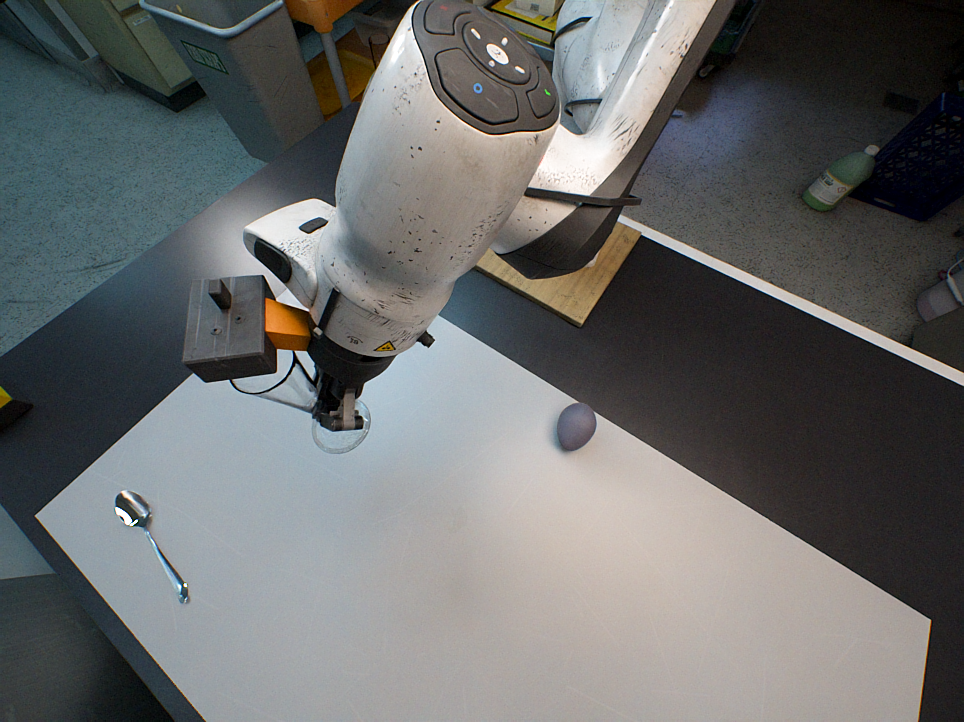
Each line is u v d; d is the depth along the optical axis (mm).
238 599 513
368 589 518
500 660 484
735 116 2154
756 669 480
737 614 506
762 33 2556
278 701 466
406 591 517
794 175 1937
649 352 681
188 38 907
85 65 2127
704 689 471
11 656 556
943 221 1796
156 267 766
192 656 486
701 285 747
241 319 242
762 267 1674
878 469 591
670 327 704
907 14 2671
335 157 915
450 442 608
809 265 1679
